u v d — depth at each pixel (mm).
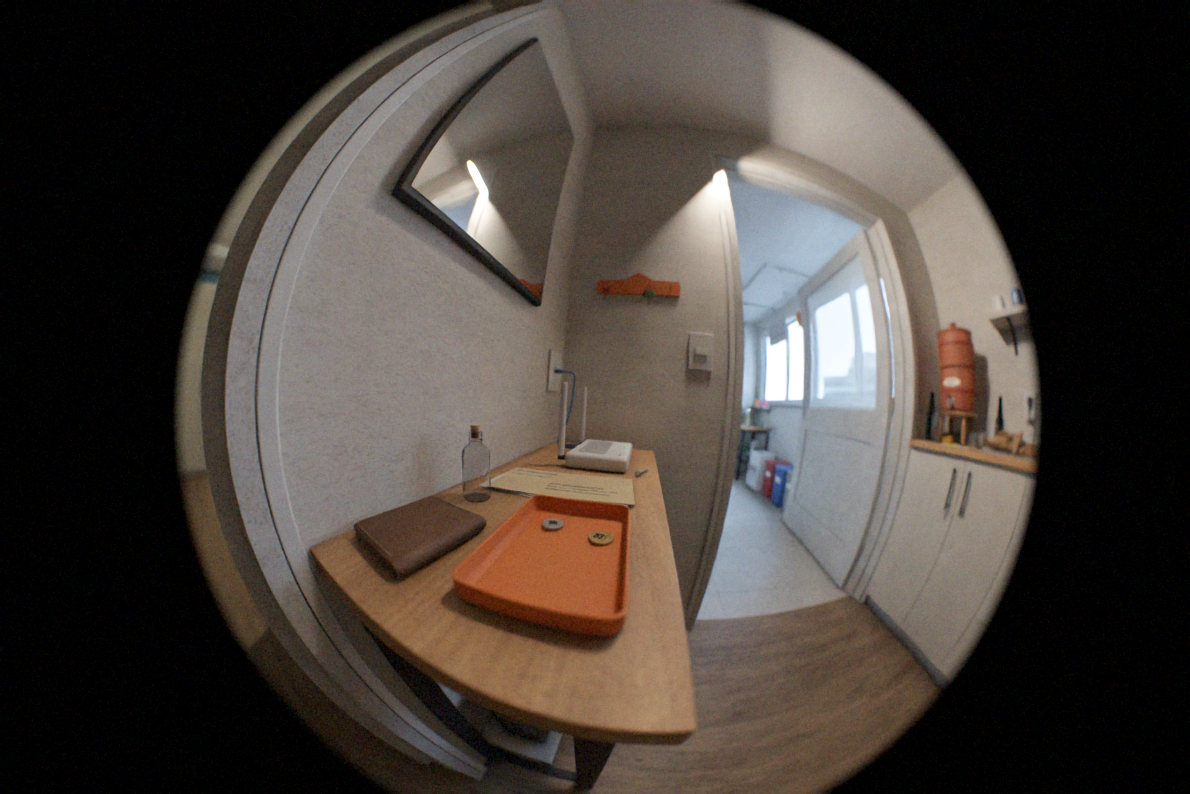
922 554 341
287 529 69
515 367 494
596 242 749
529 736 205
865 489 807
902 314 556
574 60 267
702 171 660
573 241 738
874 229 555
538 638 105
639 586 163
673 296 718
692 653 641
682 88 406
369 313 162
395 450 217
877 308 705
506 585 145
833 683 279
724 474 717
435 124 117
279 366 71
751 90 302
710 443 733
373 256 144
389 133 74
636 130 678
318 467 118
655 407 753
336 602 100
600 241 746
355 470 162
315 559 89
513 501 302
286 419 86
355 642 98
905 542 463
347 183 72
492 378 415
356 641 100
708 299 706
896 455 636
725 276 691
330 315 117
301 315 87
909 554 415
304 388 103
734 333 688
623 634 115
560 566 179
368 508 173
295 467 93
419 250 201
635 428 766
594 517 274
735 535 1580
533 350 570
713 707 382
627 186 714
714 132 618
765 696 363
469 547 185
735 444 707
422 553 140
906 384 590
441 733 123
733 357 693
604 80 406
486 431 409
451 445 319
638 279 729
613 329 759
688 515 755
